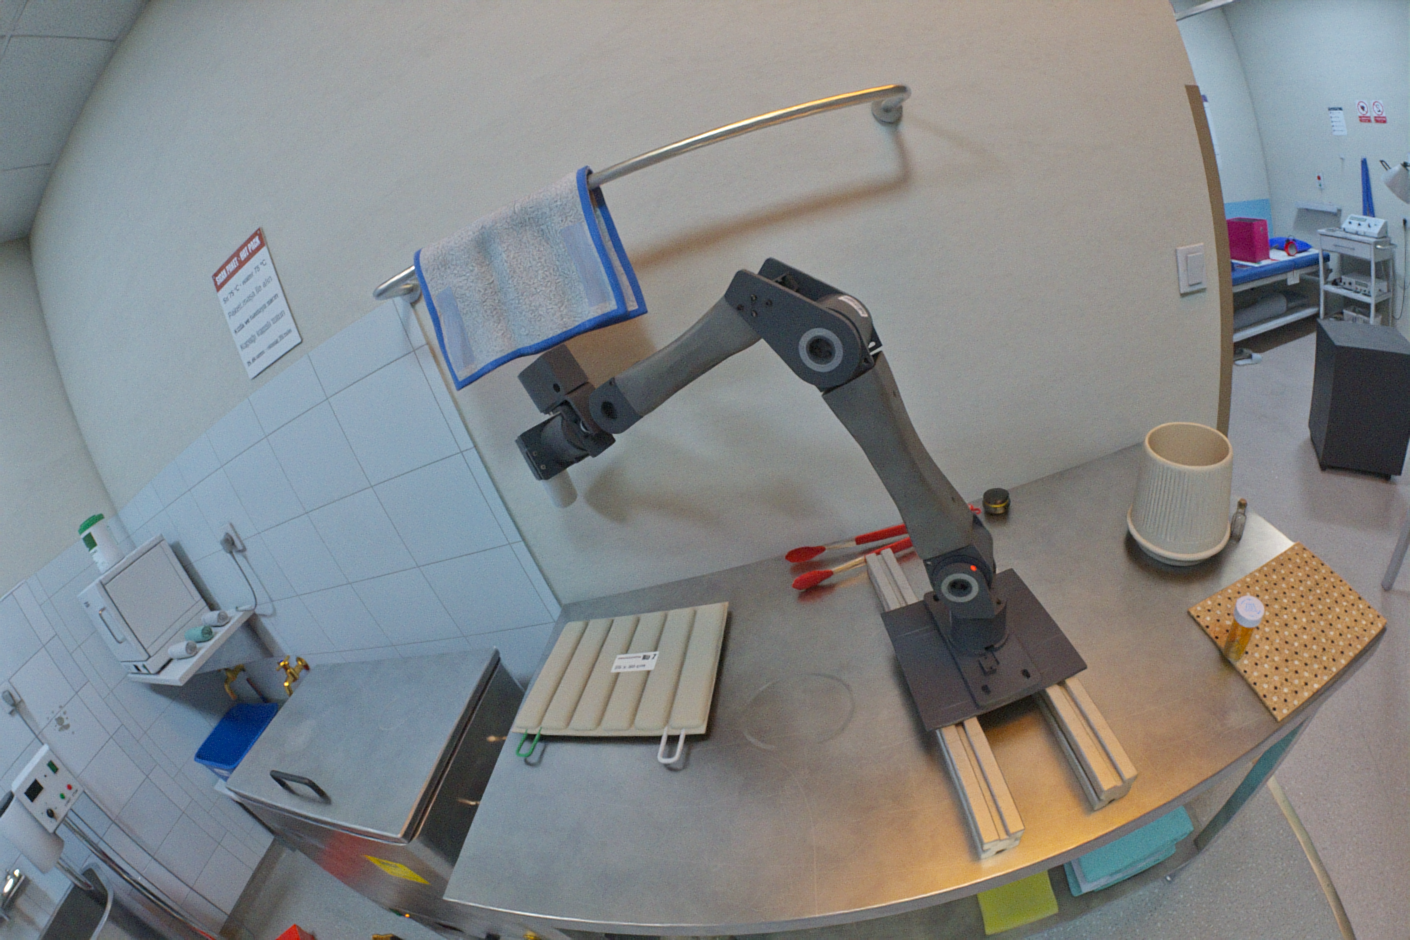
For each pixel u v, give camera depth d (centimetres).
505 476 88.1
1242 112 164.8
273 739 75.4
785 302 38.8
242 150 64.6
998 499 72.2
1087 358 68.5
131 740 91.5
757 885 37.3
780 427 79.6
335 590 106.0
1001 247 63.8
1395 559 45.9
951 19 49.8
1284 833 36.1
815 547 81.3
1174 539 44.9
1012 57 50.6
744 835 43.0
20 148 40.6
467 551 95.2
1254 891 31.9
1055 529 63.9
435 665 86.9
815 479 82.7
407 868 56.0
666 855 43.2
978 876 29.7
